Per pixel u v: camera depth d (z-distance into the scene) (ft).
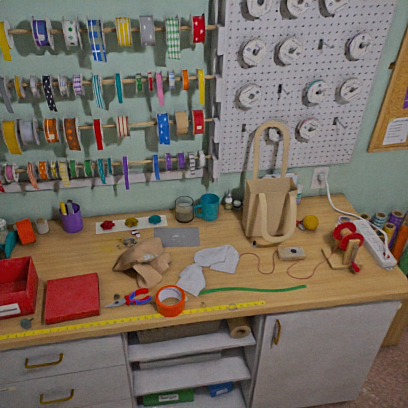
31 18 4.076
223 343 5.414
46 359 4.778
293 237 5.662
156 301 4.579
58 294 4.711
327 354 5.703
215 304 4.750
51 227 5.783
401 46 5.129
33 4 4.263
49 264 5.229
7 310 4.511
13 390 5.031
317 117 5.521
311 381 6.091
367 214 6.621
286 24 4.720
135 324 4.537
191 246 5.500
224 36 4.341
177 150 5.547
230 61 4.870
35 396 5.185
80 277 4.911
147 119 5.205
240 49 4.804
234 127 5.411
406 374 7.360
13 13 4.286
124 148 5.404
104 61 4.362
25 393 5.110
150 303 4.754
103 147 5.348
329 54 5.017
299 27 4.764
